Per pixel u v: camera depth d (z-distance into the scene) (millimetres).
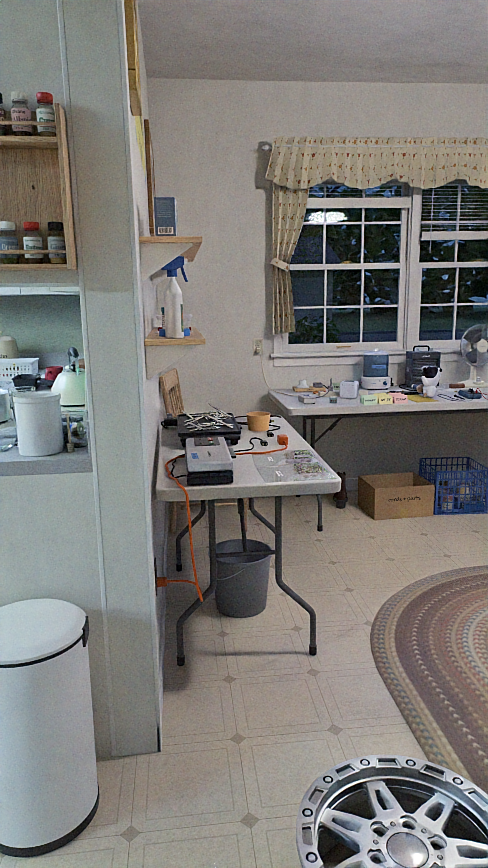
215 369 4067
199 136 3763
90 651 1774
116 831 1593
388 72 3649
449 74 3708
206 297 3965
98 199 1525
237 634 2504
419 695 2097
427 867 1290
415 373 4014
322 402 3549
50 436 1683
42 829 1521
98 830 1598
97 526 1698
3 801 1502
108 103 1484
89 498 1681
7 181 1491
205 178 3816
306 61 3454
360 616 2629
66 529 1692
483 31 3127
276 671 2252
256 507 4027
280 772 1776
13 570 1699
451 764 1791
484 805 1413
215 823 1611
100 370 1611
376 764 1525
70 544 1702
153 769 1797
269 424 2918
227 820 1619
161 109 3709
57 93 1470
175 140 3753
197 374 4061
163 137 3742
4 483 1647
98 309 1579
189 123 3742
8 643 1449
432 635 2463
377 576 3002
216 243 3903
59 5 1432
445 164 3798
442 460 4382
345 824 1409
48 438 1680
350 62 3483
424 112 3881
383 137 3740
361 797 1522
